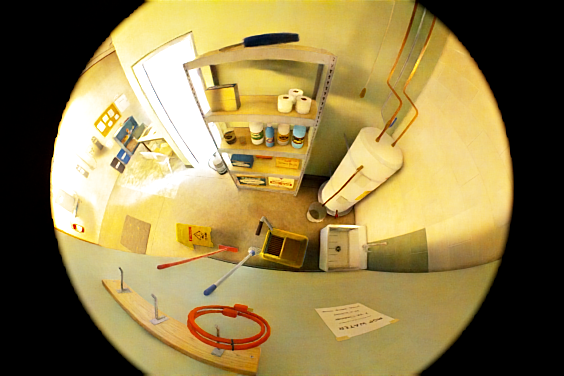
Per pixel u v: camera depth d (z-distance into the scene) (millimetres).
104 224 1428
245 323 272
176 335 108
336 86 877
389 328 165
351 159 1168
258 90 994
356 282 821
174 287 356
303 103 815
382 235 1237
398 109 629
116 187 1932
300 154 1233
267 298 531
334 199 1708
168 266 535
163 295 255
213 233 1766
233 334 201
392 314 233
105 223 1449
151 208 1828
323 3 272
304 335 229
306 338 213
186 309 244
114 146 1766
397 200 1084
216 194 2040
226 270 1033
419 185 800
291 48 456
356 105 996
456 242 342
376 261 1220
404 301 288
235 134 1328
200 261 1115
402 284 499
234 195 2048
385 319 219
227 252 1664
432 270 475
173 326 130
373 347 116
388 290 482
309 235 1829
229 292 520
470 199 281
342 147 1530
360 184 1198
